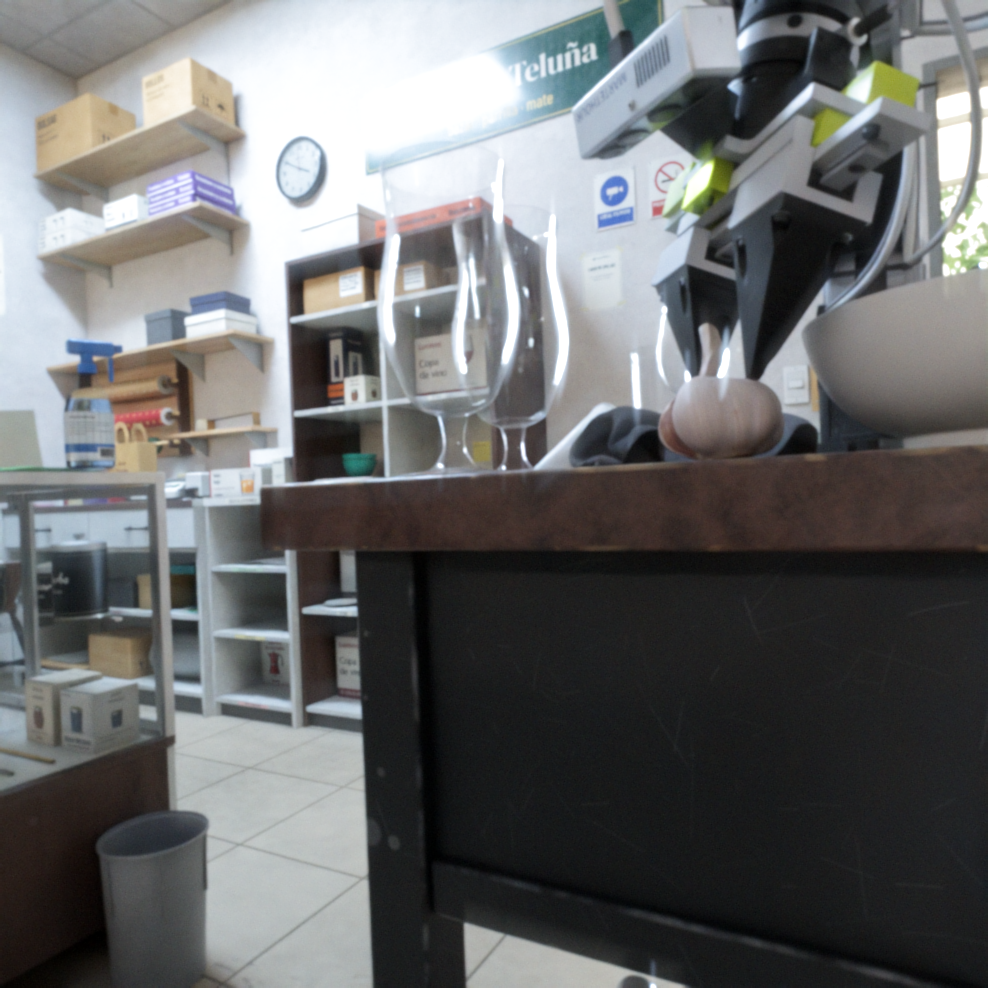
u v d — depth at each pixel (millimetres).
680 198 389
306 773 2349
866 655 297
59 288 3951
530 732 371
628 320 2589
